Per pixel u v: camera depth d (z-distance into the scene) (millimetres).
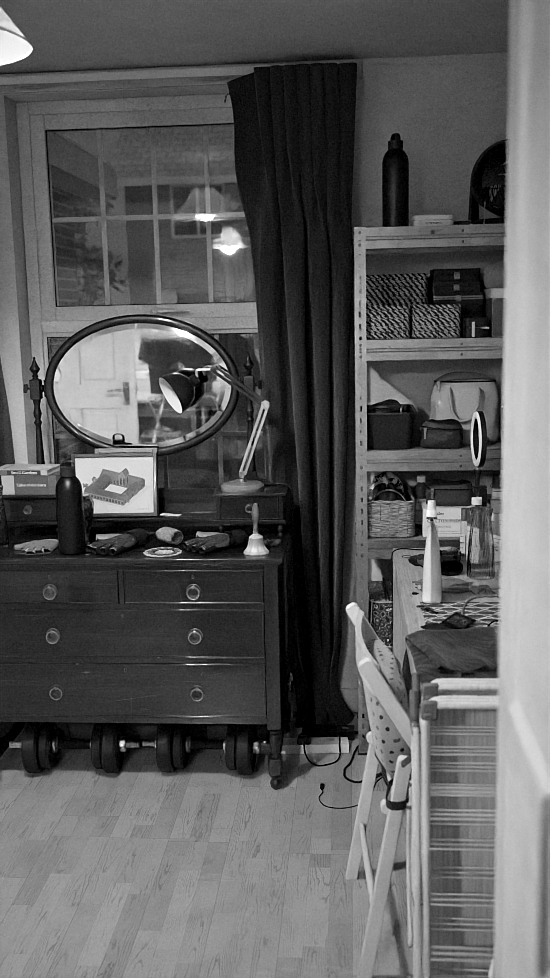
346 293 3402
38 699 3212
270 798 3158
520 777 1071
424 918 1893
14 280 3650
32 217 3725
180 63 3433
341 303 3410
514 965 1169
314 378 3478
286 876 2720
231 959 2376
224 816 3052
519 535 1104
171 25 2979
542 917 778
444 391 3367
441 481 3363
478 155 3452
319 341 3438
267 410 3342
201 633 3128
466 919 2036
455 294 3330
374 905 2251
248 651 3129
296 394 3470
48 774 3359
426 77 3421
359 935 2456
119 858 2829
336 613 3595
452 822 2087
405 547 3314
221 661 3142
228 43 3193
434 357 3200
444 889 2114
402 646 3280
